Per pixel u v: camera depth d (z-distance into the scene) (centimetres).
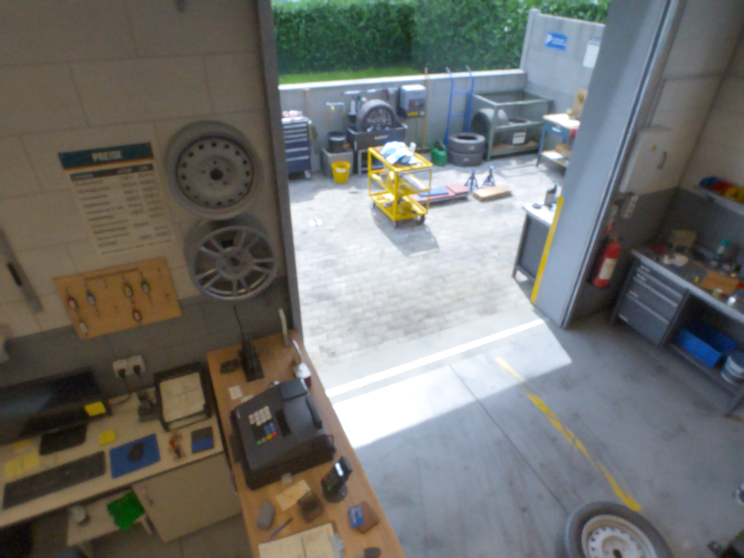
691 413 356.0
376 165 733.6
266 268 238.7
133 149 195.7
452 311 451.2
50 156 183.6
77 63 171.1
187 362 270.1
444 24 1210.1
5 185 181.9
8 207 186.5
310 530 185.2
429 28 1262.9
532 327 435.3
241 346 271.3
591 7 809.9
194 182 199.4
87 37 168.2
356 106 718.9
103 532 244.5
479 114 785.2
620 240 405.0
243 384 247.5
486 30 1069.2
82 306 222.0
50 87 171.4
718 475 311.9
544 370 389.7
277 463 197.1
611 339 424.8
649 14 289.2
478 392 367.5
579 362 398.8
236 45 191.9
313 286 477.0
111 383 254.8
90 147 188.4
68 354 233.9
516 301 467.8
